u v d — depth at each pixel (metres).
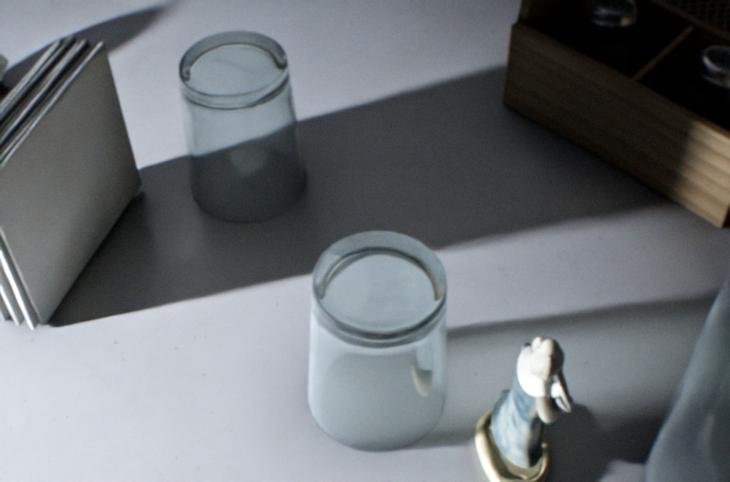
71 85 0.533
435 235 0.601
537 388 0.446
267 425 0.544
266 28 0.728
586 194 0.606
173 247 0.620
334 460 0.528
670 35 0.609
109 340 0.587
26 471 0.546
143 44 0.734
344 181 0.633
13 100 0.533
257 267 0.603
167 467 0.537
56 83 0.539
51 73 0.540
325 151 0.650
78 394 0.569
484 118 0.651
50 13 0.772
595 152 0.620
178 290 0.601
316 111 0.672
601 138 0.607
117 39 0.741
